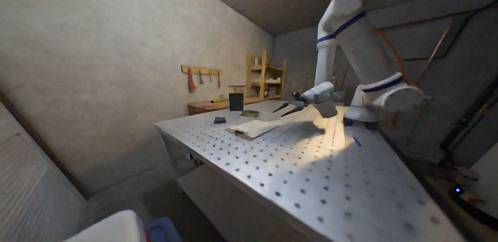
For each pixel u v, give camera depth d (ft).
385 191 1.041
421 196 0.998
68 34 2.660
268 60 8.824
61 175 2.905
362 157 1.532
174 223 2.919
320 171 1.272
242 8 5.566
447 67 4.799
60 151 2.987
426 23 4.797
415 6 4.836
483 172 3.047
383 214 0.854
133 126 3.945
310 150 1.680
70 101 2.907
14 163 1.968
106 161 3.673
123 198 3.533
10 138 2.156
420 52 5.083
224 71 6.152
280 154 1.574
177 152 5.363
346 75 6.819
